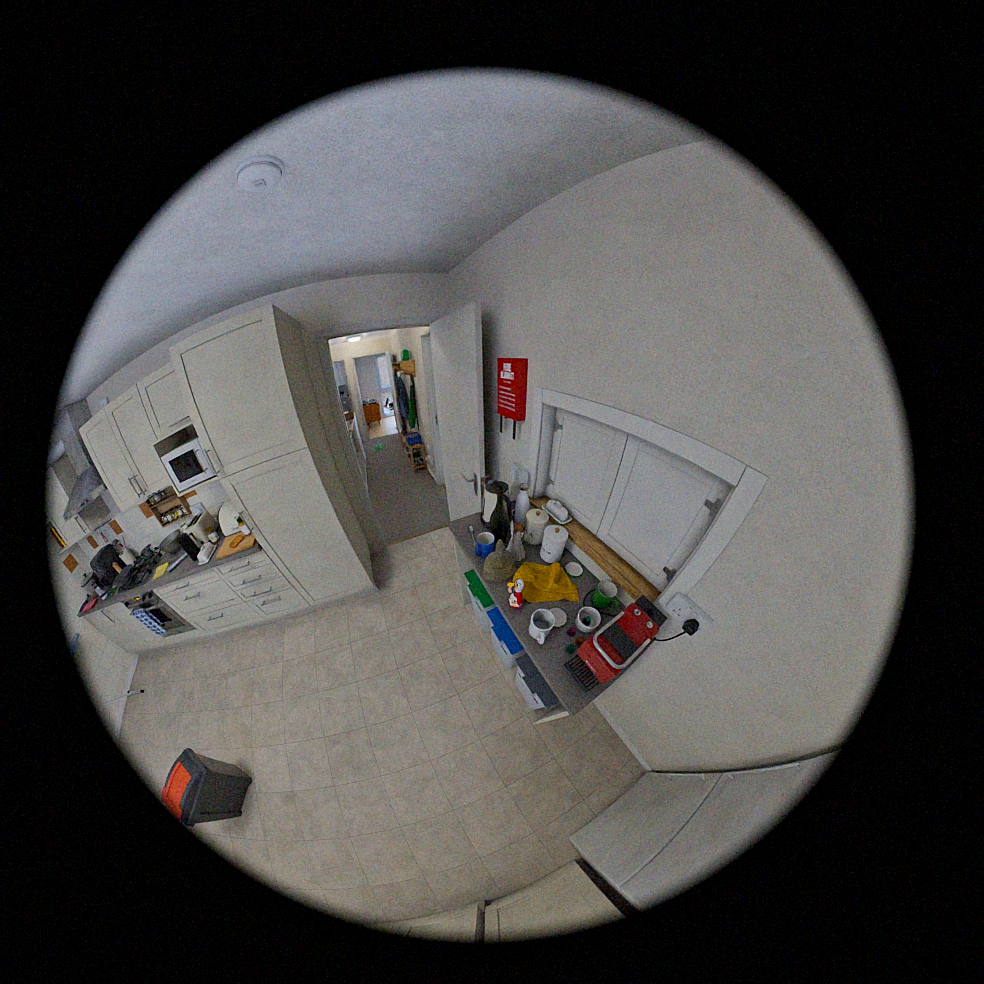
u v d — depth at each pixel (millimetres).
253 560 1136
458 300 1249
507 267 765
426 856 394
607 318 524
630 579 771
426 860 373
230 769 423
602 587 826
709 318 287
